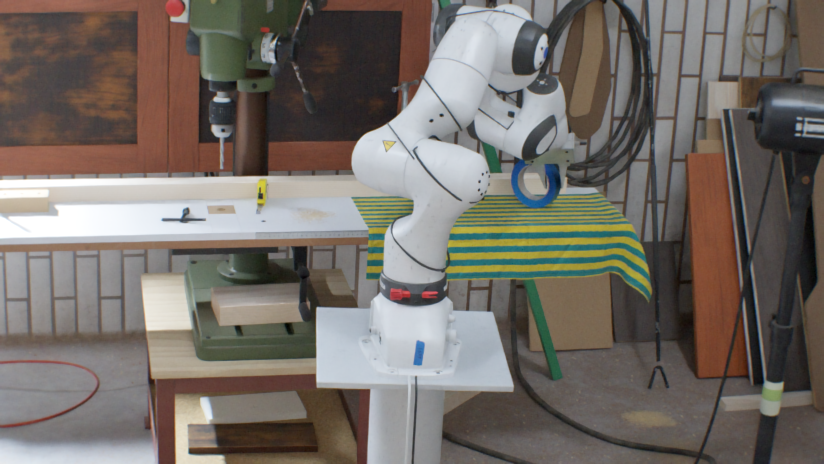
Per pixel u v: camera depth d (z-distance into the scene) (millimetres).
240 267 3566
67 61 3664
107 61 3684
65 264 4250
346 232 3278
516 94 4345
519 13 2881
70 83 3684
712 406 4115
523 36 2758
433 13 3800
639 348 4475
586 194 3600
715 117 4409
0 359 4167
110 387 4043
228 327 3304
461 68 2666
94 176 4181
